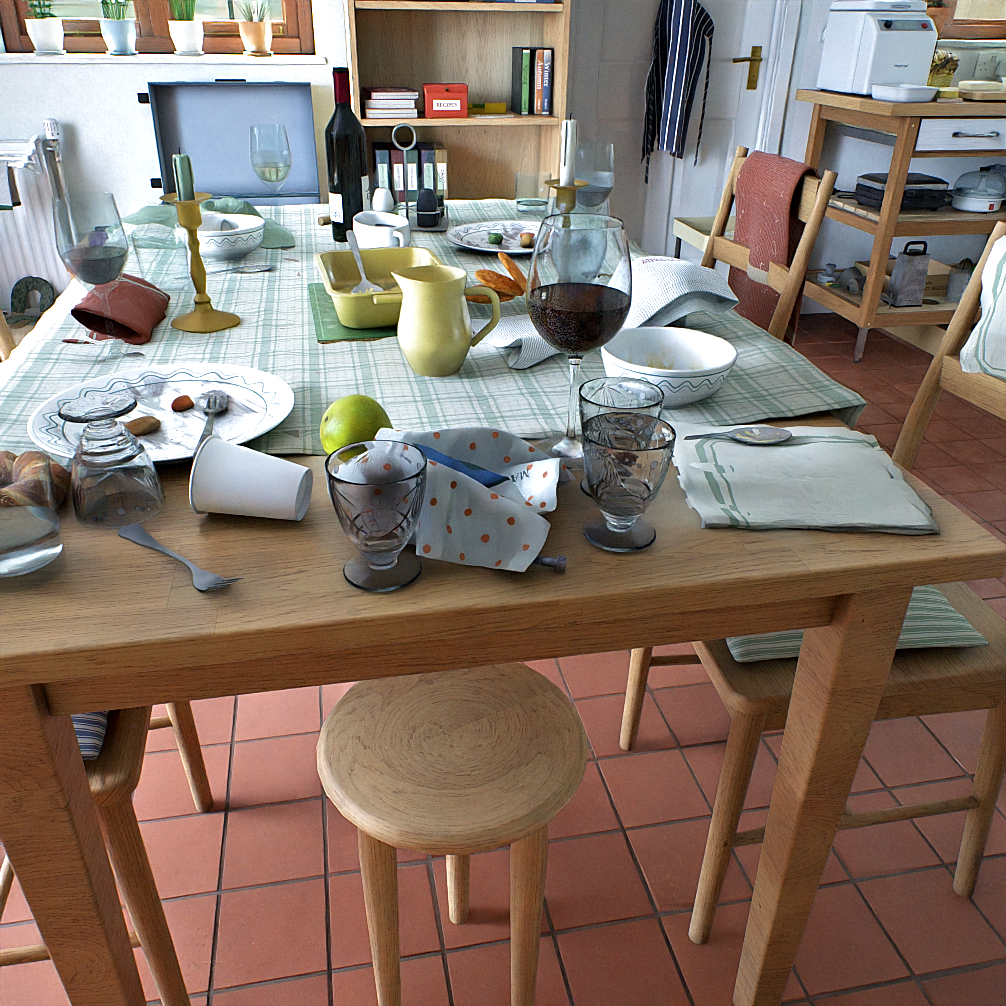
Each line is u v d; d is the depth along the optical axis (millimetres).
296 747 1562
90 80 2960
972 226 3152
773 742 1587
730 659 1072
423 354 1039
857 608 798
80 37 3060
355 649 736
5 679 610
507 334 1195
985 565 740
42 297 3136
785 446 898
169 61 2965
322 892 1305
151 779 1493
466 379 1061
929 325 3442
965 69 3516
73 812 746
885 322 3272
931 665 1066
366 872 982
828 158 3583
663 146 3330
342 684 1710
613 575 697
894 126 2997
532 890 998
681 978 1197
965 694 1089
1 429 895
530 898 1004
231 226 1611
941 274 3439
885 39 2989
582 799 1466
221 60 2993
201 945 1229
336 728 969
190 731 1349
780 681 1037
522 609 668
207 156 3105
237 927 1253
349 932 1249
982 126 2981
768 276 1730
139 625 632
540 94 3070
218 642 629
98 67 2947
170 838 1387
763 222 1728
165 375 1015
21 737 689
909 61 3040
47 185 3004
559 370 1075
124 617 641
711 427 933
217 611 648
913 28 3001
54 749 711
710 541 744
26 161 2830
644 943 1240
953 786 1501
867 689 853
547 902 1295
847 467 849
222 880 1324
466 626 665
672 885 1323
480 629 669
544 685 1035
